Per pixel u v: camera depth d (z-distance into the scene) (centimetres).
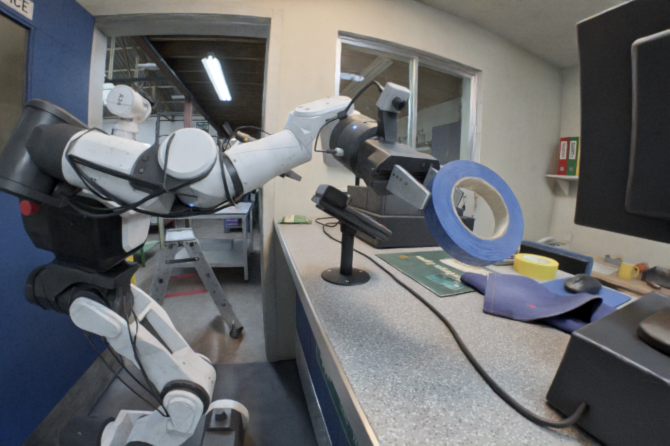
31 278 46.9
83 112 98.2
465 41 148.6
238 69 274.8
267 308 150.6
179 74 284.8
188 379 60.8
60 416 75.8
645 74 17.4
